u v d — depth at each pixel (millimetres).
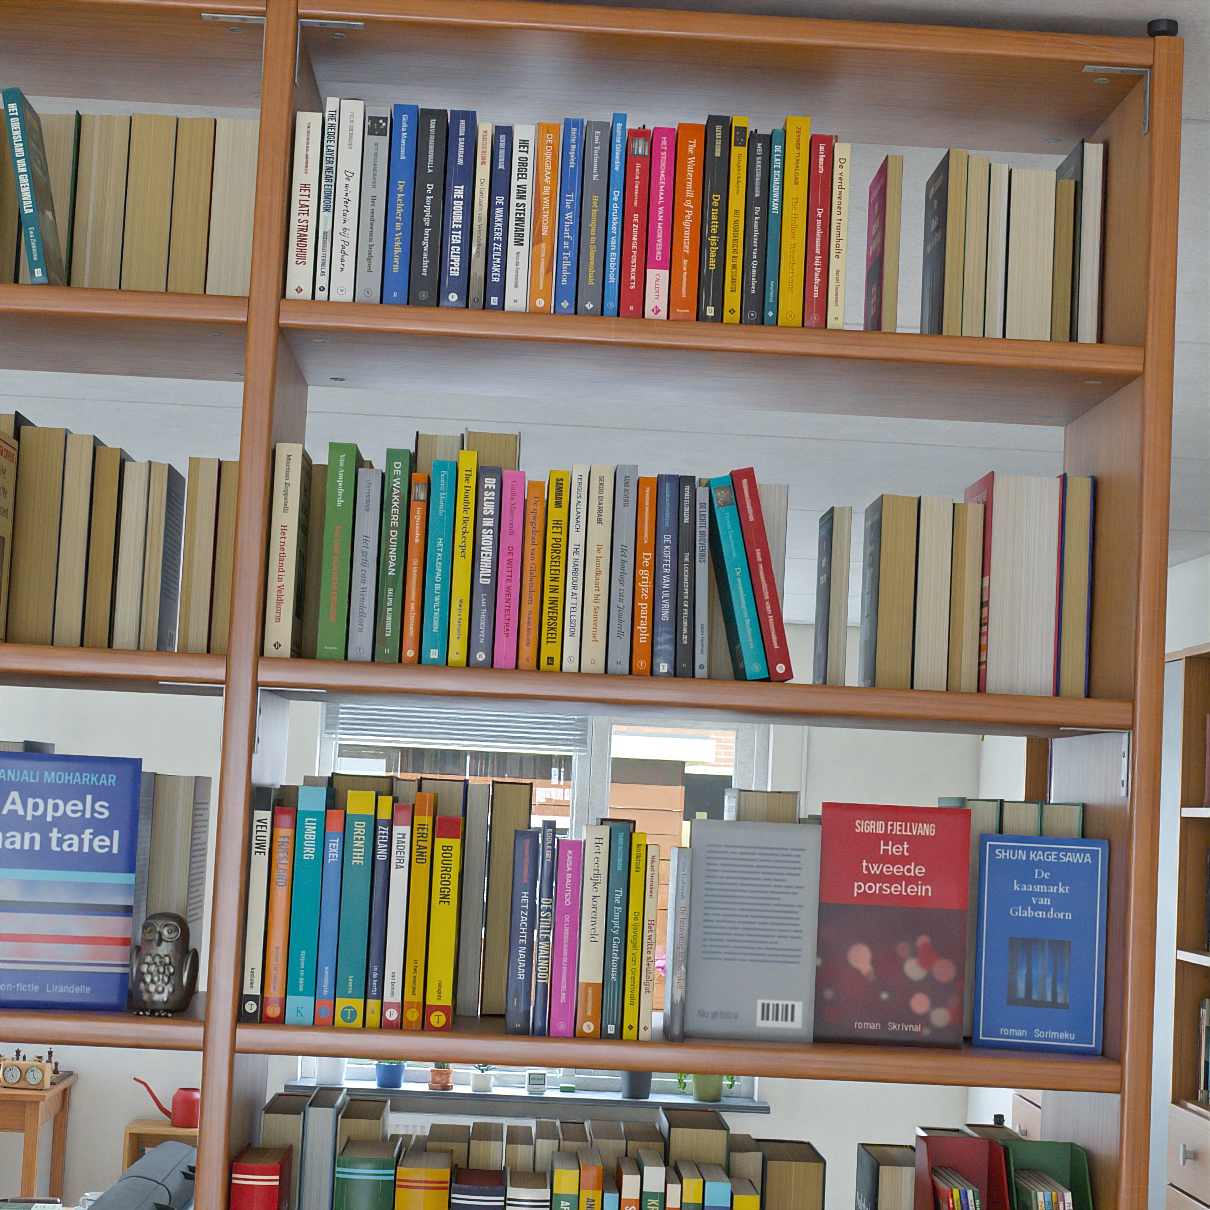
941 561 2461
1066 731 2379
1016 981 2334
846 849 2319
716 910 2300
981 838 2354
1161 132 2308
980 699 2264
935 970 2309
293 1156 2385
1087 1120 2362
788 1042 2291
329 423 5175
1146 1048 2241
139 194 2456
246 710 2236
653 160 2304
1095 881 2324
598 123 2304
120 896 2280
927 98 2459
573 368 2412
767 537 2459
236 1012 2218
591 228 2296
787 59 2354
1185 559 6959
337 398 4839
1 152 2465
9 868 2260
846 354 2286
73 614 2424
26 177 2281
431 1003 2236
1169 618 7179
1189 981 5308
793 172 2308
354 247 2284
